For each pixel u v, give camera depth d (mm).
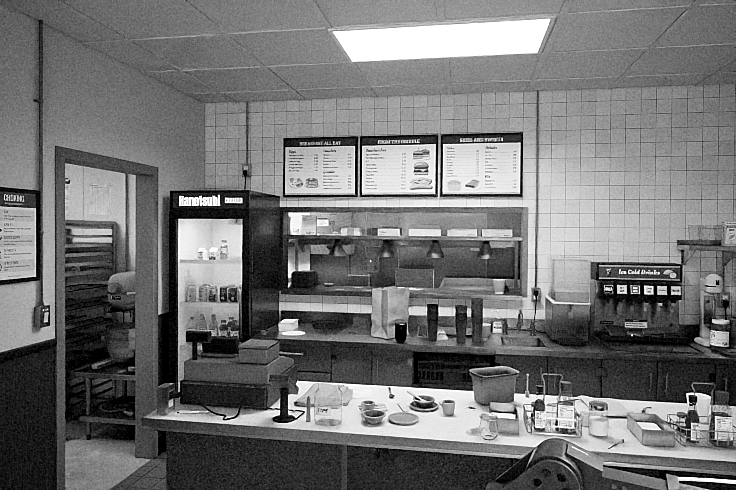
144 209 3992
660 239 4130
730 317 4052
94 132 3359
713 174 4059
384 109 4489
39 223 2912
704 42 3164
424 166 4401
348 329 4310
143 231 3996
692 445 1979
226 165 4741
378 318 3987
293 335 4046
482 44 3188
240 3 2669
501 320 4307
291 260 7913
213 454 2398
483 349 3668
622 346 3668
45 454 2992
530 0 2610
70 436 4437
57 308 3052
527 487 666
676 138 4101
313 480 2319
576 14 2753
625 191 4169
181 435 2424
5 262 2705
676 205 4107
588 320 4230
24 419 2847
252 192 4015
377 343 3795
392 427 2159
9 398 2752
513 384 2479
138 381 4020
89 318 4615
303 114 4612
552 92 4254
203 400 2403
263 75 3904
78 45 3214
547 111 4262
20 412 2821
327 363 3900
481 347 3673
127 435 4468
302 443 2325
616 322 3987
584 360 3591
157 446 4062
